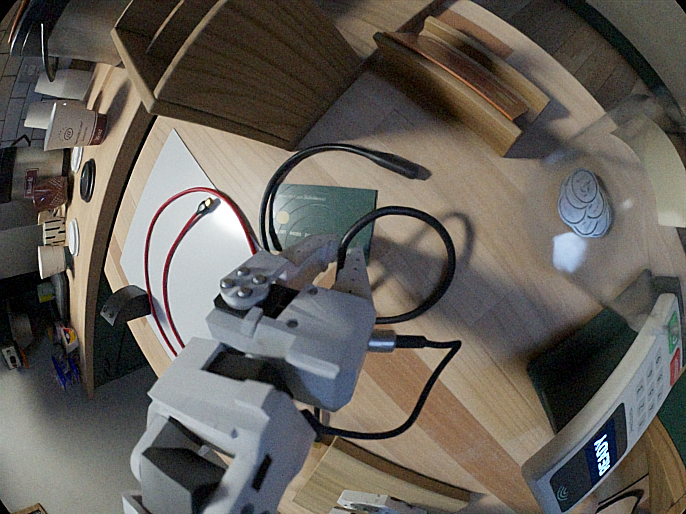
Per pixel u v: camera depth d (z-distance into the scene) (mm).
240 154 232
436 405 199
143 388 1049
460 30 150
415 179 183
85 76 393
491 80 135
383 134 186
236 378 90
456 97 131
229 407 75
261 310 112
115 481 585
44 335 721
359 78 185
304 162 211
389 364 209
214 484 57
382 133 186
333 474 227
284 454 72
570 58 691
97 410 765
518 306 169
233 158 236
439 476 206
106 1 148
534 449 170
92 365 660
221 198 239
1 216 346
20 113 278
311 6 102
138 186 305
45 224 445
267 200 221
